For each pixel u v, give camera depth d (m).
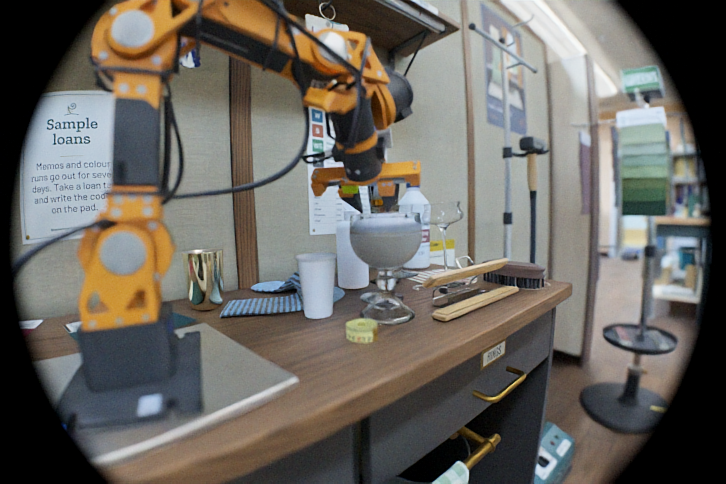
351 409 0.273
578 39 3.132
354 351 0.363
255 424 0.232
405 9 0.690
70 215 0.492
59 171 0.475
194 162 0.625
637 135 1.003
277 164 0.739
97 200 0.519
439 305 0.515
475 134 1.253
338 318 0.480
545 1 2.524
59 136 0.468
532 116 1.599
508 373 0.532
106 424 0.196
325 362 0.338
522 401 0.717
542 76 1.686
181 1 0.246
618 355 1.817
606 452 1.029
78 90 0.480
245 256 0.698
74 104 0.478
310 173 0.794
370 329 0.387
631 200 1.047
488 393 0.491
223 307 0.552
